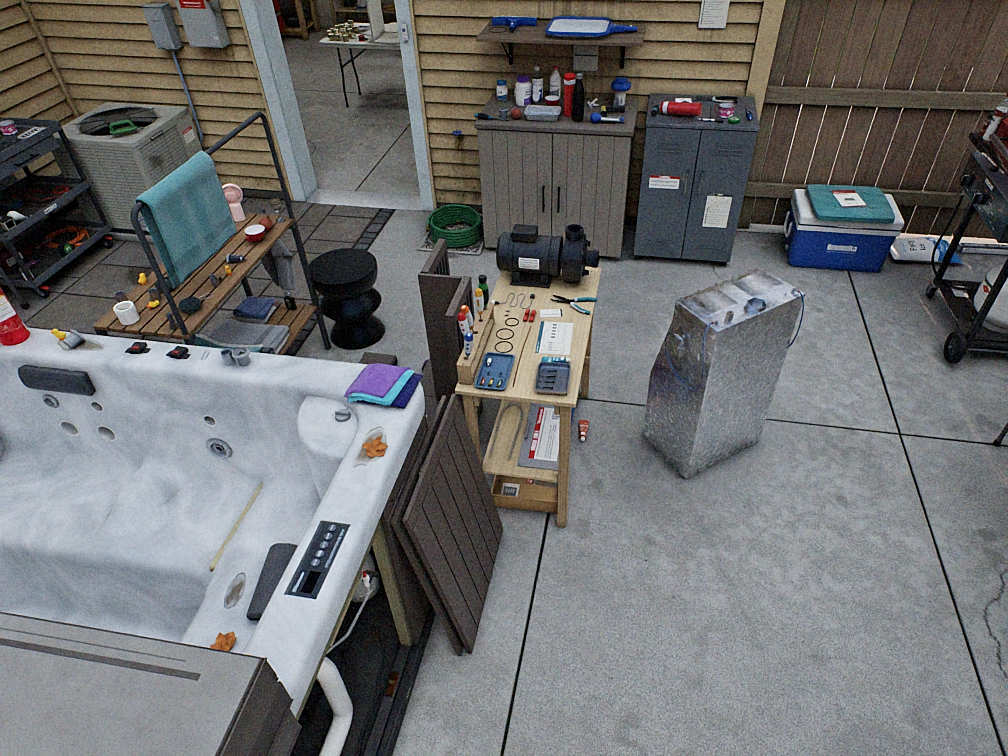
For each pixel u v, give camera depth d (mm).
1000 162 3295
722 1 3726
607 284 4160
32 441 2546
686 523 2811
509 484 2981
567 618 2503
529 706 2269
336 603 1597
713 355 2510
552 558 2698
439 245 3026
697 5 3774
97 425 2421
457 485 2307
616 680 2328
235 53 4444
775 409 3305
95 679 1232
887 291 4034
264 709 1246
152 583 2250
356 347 3723
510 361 2468
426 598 2408
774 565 2653
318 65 7564
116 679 1230
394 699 2225
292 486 2322
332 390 2116
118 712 1189
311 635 1502
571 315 2678
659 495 2923
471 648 2395
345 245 4587
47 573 2334
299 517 2223
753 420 2994
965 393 3361
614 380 3491
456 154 4622
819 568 2639
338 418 2044
